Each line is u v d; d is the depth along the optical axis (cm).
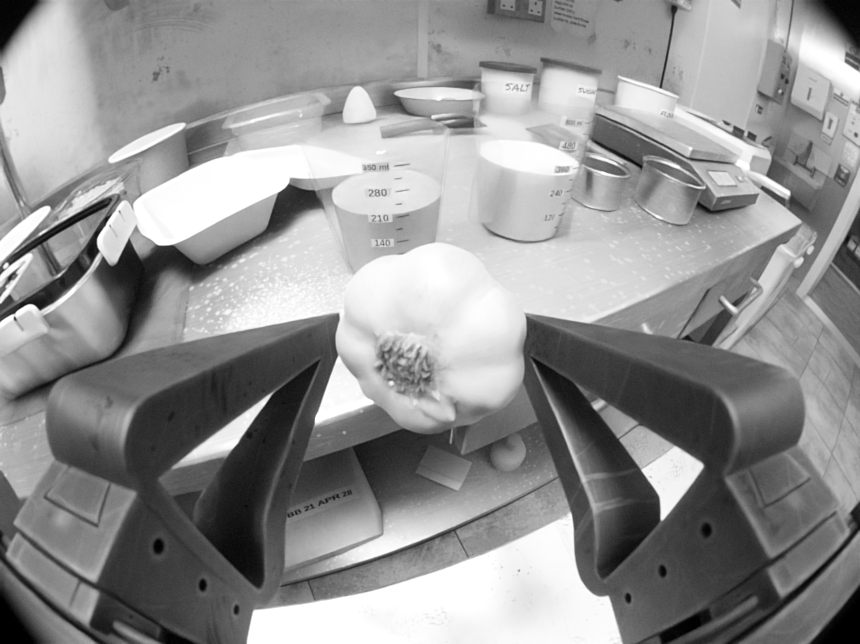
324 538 60.3
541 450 87.4
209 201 34.9
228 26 42.1
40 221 23.2
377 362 8.4
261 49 48.8
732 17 69.0
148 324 21.7
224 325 22.0
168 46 38.6
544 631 13.8
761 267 54.3
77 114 35.5
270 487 5.8
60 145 36.7
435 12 56.0
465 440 34.8
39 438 13.5
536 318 8.5
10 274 15.8
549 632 13.7
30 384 15.2
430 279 7.3
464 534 89.2
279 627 13.5
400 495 79.2
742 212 41.0
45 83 25.6
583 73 58.9
